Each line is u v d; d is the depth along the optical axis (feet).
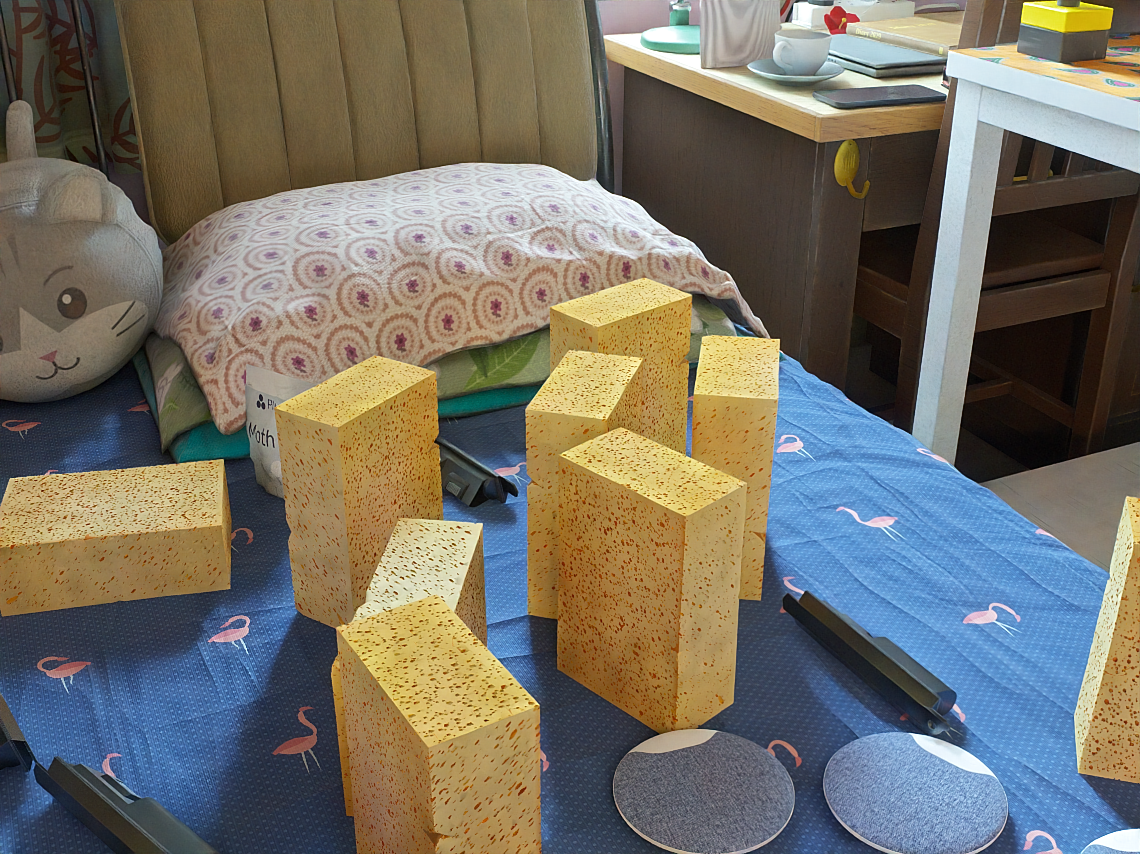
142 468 3.581
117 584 3.319
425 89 5.419
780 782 2.683
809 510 3.767
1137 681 2.625
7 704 2.968
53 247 4.060
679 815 2.590
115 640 3.196
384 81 5.342
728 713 2.951
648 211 6.861
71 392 4.305
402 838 2.219
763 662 3.122
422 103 5.428
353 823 2.635
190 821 2.636
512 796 2.120
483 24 5.468
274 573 3.472
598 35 5.780
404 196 4.674
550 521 3.162
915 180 5.583
